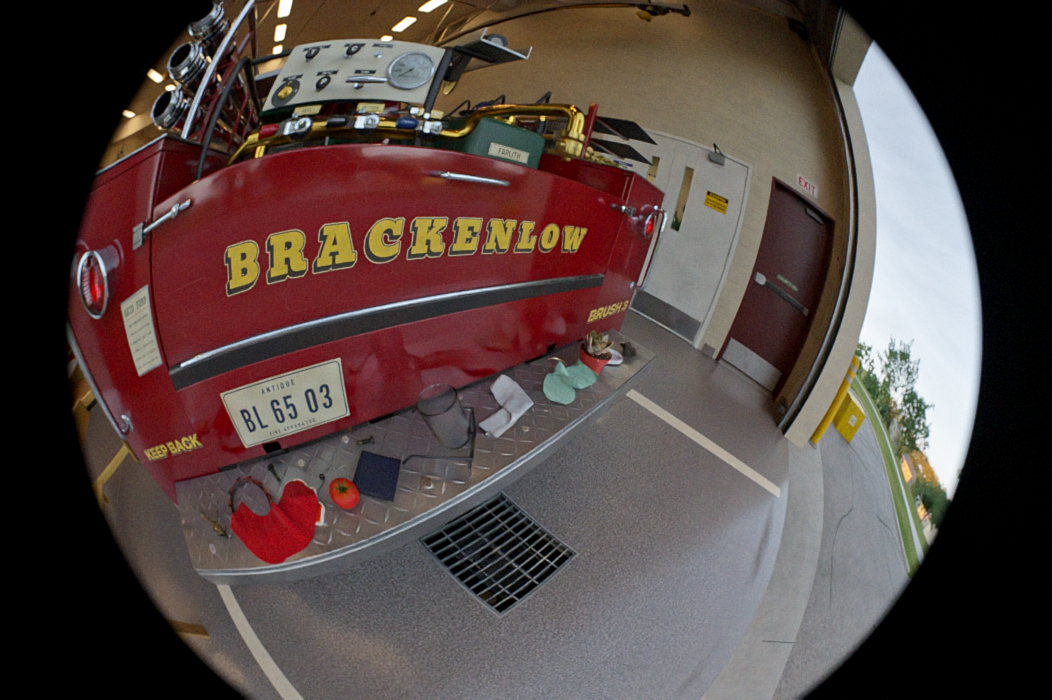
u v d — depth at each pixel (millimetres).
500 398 753
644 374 1144
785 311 2098
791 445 1558
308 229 310
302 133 273
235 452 291
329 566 281
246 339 282
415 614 495
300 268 328
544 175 589
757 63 862
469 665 337
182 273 129
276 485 331
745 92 1377
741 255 2265
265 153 257
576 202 714
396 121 392
